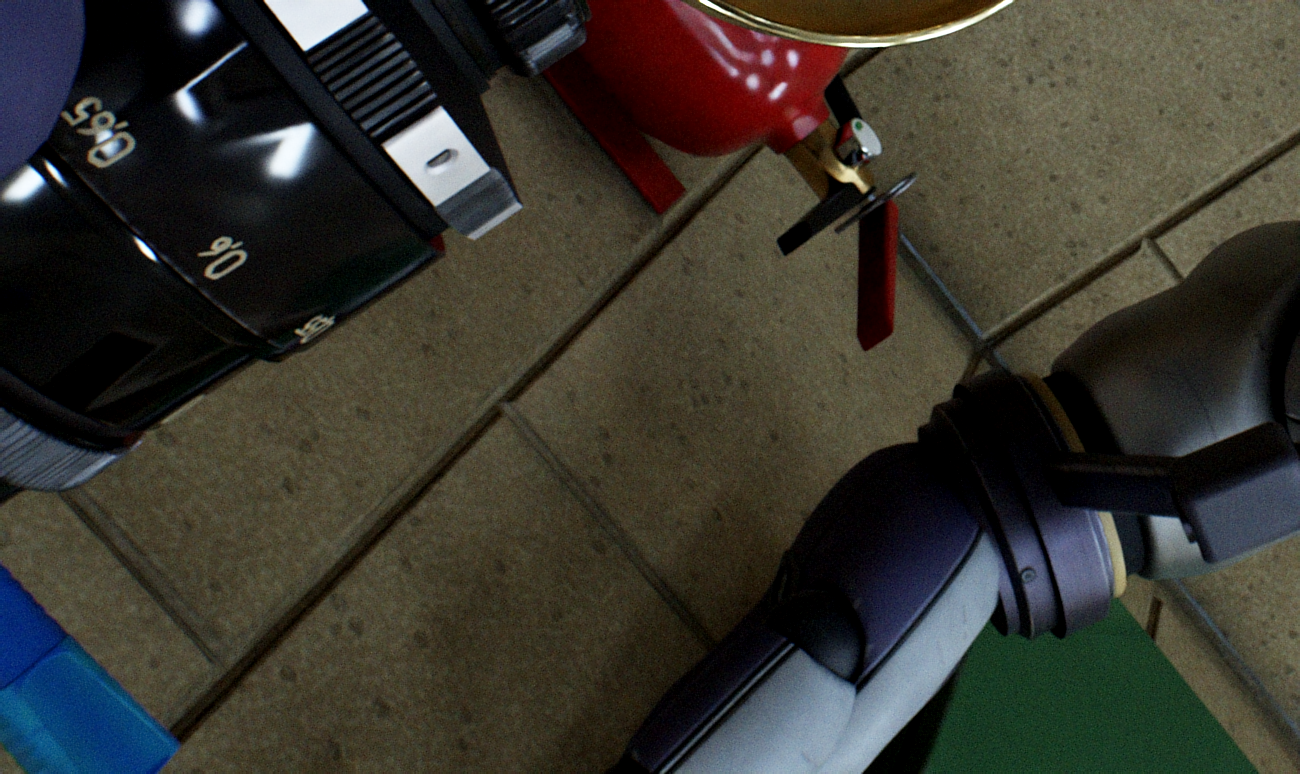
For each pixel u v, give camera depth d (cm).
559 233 103.0
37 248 9.8
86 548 67.2
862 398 120.3
